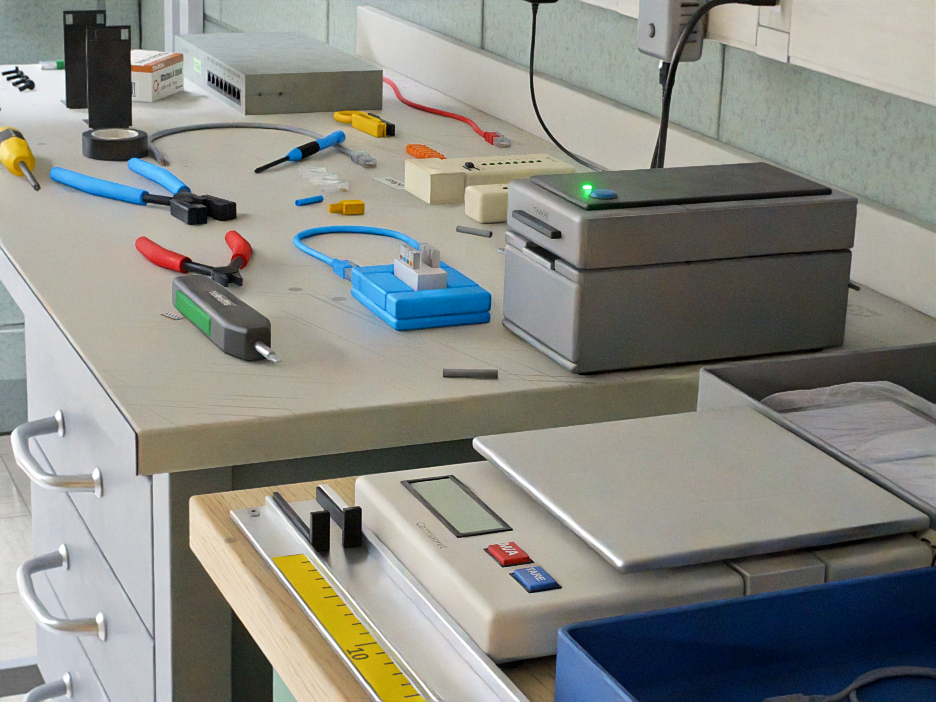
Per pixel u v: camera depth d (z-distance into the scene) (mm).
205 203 1561
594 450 947
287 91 1991
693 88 1672
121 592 1303
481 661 796
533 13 1777
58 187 1642
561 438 962
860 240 1422
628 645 780
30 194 1614
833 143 1480
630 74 1776
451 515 897
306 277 1396
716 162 1604
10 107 1979
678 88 1696
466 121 1975
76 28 1960
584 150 1829
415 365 1208
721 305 1215
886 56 1313
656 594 828
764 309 1228
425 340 1259
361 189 1674
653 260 1185
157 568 1195
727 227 1199
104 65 1871
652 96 1741
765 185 1238
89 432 1355
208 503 980
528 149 1864
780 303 1232
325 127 1935
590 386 1186
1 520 3228
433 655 817
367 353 1228
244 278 1388
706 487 905
